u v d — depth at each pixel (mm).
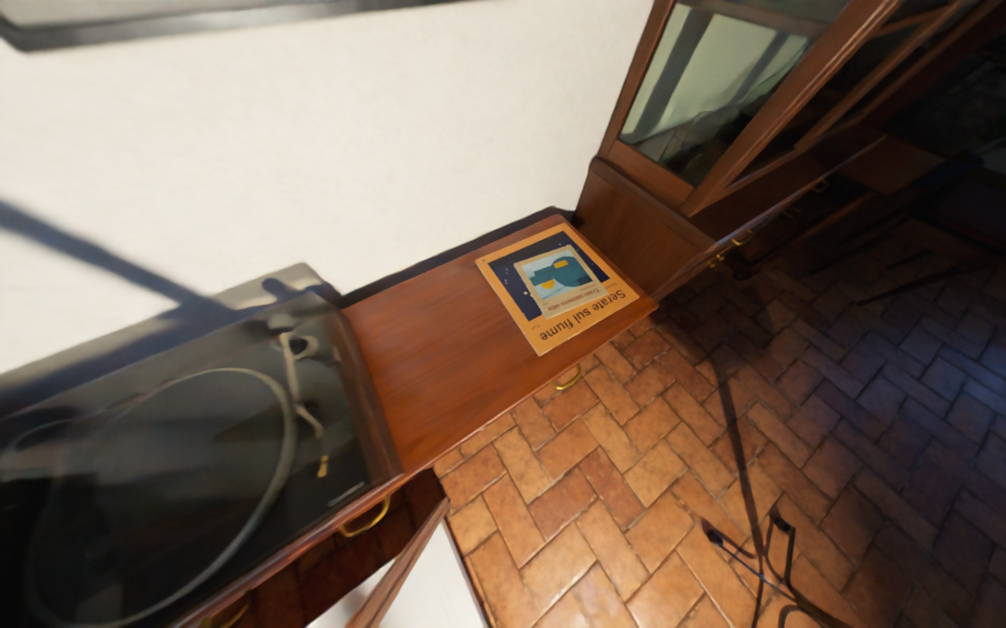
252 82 285
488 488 985
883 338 1353
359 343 537
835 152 749
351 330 523
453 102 414
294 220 422
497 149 529
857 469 1043
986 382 1241
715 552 903
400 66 344
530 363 522
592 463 1034
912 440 1102
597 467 1027
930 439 1106
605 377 1216
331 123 351
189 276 402
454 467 1018
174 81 258
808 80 361
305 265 497
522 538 912
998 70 1278
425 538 619
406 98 375
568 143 627
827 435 1106
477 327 562
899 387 1220
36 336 357
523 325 561
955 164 1881
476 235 711
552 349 539
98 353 417
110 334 405
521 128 521
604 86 552
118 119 257
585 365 1245
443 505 859
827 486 1010
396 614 662
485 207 644
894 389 1214
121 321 399
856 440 1097
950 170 1916
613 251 825
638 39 508
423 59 351
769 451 1069
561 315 576
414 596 679
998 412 1169
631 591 849
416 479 995
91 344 402
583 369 1234
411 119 400
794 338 1343
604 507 962
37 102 228
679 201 589
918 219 1150
